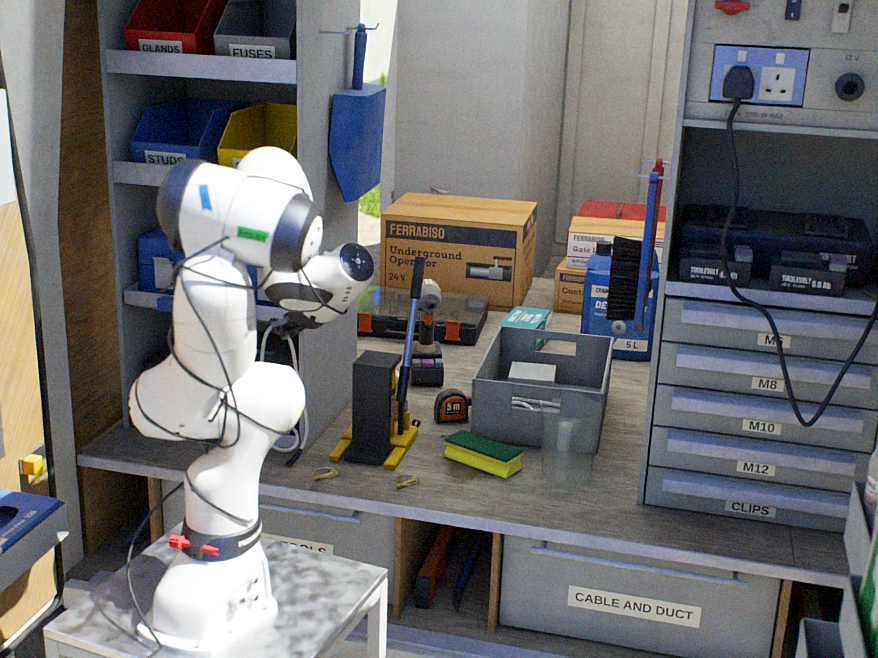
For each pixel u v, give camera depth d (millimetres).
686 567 1907
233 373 1462
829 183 2071
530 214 3159
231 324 1382
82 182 2250
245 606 1641
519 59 3428
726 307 1867
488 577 2213
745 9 1696
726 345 1887
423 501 2008
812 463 1875
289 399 1571
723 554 1861
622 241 1968
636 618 1963
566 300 3103
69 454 2138
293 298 1747
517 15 3389
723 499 1938
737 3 1696
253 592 1645
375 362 2148
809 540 1917
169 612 1579
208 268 1356
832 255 1875
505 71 3451
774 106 1761
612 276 1979
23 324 1840
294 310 1795
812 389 1871
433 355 2550
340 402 2372
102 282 2423
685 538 1909
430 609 2097
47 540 1741
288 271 1380
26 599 1939
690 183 2139
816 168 2069
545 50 3811
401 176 3646
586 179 4532
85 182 2262
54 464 2089
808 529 1954
